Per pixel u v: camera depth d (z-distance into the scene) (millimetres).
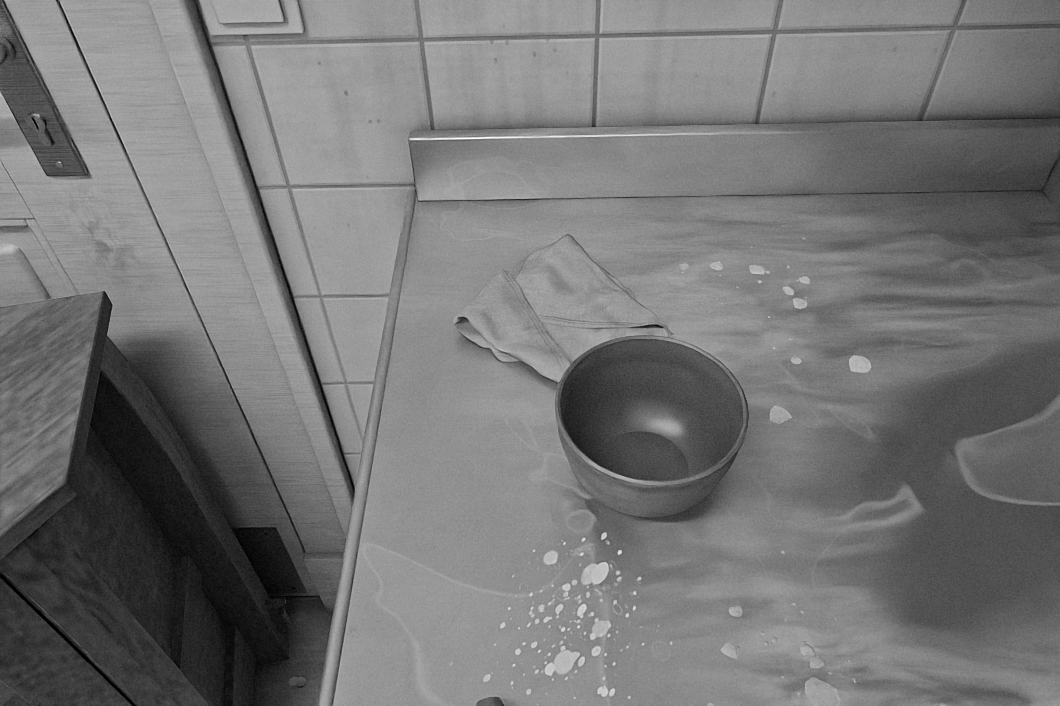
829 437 598
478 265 735
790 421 608
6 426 736
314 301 937
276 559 1388
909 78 731
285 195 829
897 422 605
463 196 795
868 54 715
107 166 815
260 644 1359
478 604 518
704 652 493
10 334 815
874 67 724
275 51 717
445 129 772
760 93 743
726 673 485
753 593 518
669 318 684
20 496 685
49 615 753
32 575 726
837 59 718
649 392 594
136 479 999
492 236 762
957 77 730
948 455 584
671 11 688
